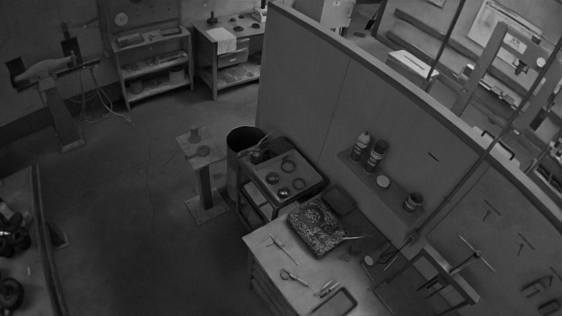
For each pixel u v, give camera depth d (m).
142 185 2.658
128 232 2.295
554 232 0.853
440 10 4.821
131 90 3.325
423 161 1.326
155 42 2.979
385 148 1.390
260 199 2.182
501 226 1.058
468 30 4.550
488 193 1.072
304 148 2.110
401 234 1.620
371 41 6.179
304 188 1.918
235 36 3.251
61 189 2.405
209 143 2.110
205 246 2.369
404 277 1.538
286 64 1.906
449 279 1.110
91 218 2.291
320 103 1.784
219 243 2.414
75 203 2.347
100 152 2.824
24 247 1.212
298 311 1.344
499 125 4.743
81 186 2.488
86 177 2.572
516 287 1.054
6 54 2.045
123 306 1.860
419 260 1.566
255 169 1.928
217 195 2.736
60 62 2.191
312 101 1.838
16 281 1.017
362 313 1.378
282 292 1.402
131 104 3.439
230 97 3.843
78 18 2.446
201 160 1.986
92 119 3.138
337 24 4.276
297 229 1.628
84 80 2.963
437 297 1.483
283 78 1.994
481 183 1.087
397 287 1.489
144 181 2.694
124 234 2.273
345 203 1.862
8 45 2.007
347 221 1.772
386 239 1.721
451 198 1.260
